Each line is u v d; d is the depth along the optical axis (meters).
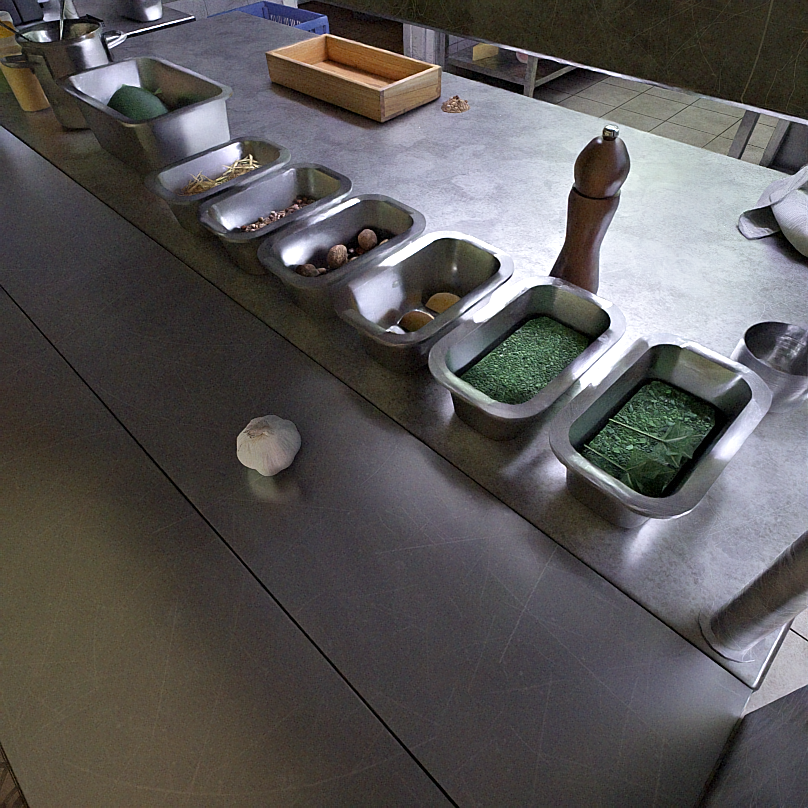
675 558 0.389
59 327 0.572
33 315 0.587
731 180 0.748
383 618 0.363
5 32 0.896
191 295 0.603
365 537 0.403
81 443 0.469
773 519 0.407
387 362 0.504
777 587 0.289
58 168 0.833
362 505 0.421
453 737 0.317
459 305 0.482
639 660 0.342
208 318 0.576
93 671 0.346
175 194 0.629
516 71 2.981
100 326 0.572
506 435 0.445
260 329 0.562
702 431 0.424
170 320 0.575
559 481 0.434
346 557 0.393
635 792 0.297
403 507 0.419
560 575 0.380
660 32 0.179
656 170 0.773
